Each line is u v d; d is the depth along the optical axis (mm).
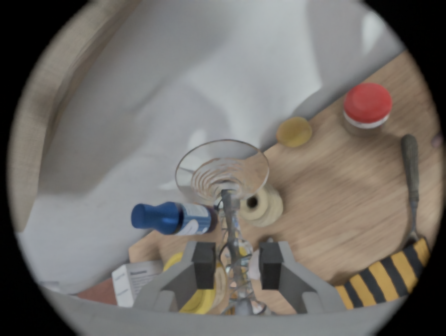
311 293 64
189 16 154
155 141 261
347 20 208
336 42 234
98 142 223
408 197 217
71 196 279
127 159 267
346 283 224
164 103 218
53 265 464
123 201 349
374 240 237
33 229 301
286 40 208
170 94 212
